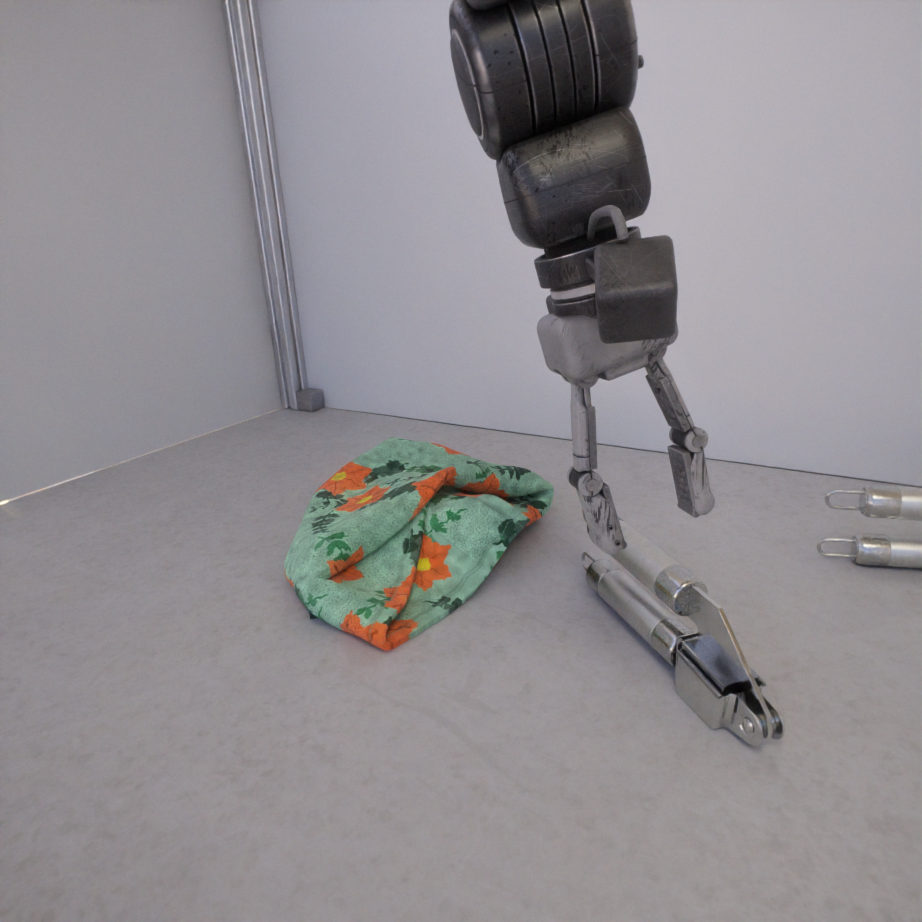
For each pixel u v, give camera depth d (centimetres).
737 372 61.8
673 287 18.7
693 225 59.7
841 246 54.2
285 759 31.0
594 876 24.7
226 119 79.0
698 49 55.1
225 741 32.3
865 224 52.9
